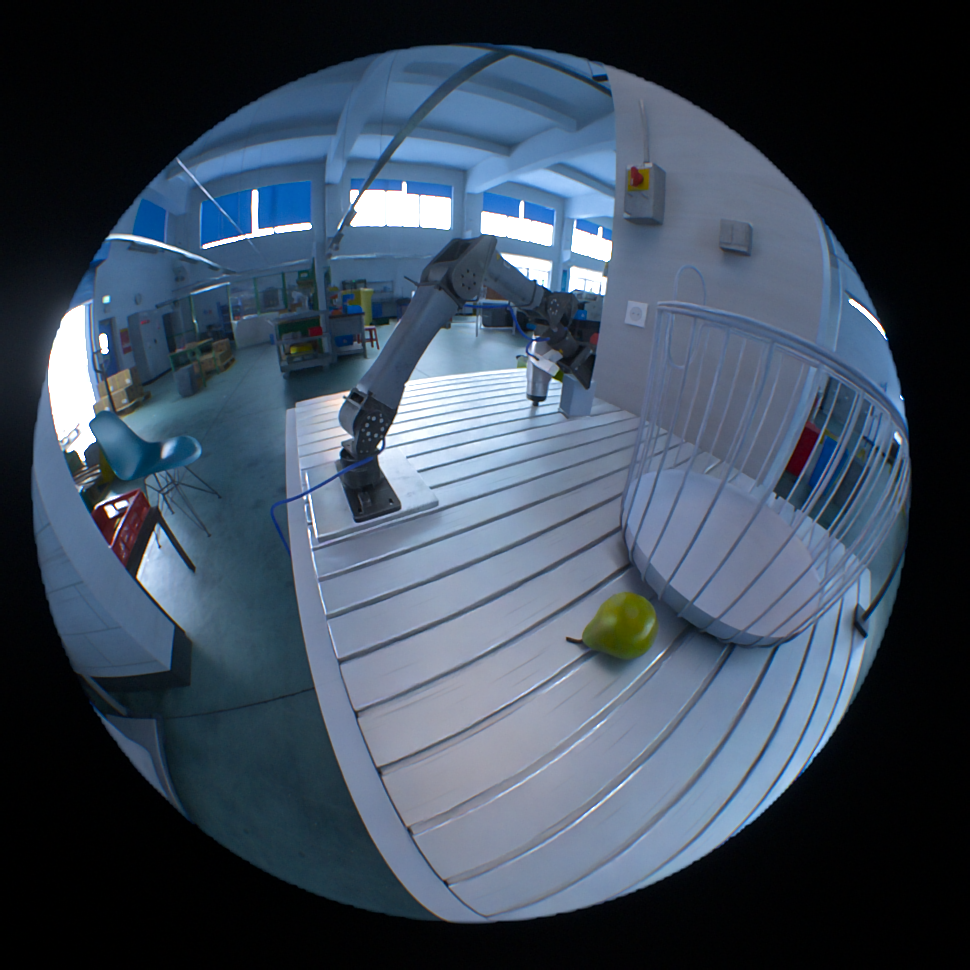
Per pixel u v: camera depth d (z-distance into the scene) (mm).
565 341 655
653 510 476
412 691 259
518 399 918
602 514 475
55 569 270
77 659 328
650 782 165
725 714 200
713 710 208
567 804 161
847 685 137
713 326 363
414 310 412
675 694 233
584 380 727
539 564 389
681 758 176
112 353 3698
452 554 400
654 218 629
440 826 149
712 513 470
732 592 325
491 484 537
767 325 133
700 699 222
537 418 797
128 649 509
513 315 587
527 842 136
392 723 222
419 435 689
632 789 163
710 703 215
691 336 205
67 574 314
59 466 317
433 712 234
